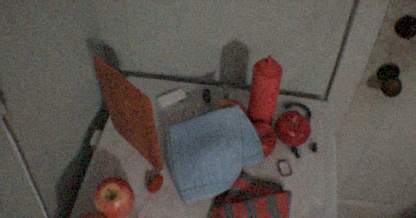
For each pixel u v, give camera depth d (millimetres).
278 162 703
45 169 656
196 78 912
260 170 697
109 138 745
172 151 672
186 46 836
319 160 711
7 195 527
